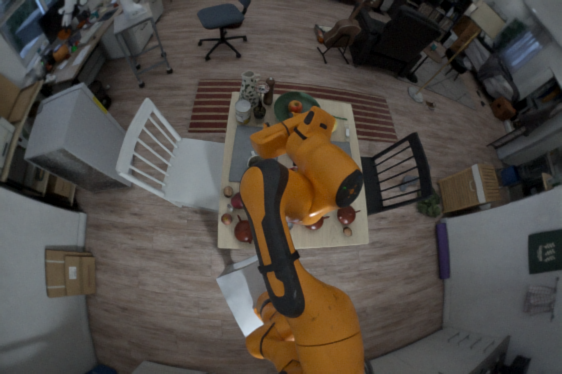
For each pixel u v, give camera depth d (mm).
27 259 476
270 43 2237
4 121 364
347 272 1554
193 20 2199
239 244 802
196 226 1452
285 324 528
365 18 1888
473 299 1240
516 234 965
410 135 1057
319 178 340
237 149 926
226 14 1632
